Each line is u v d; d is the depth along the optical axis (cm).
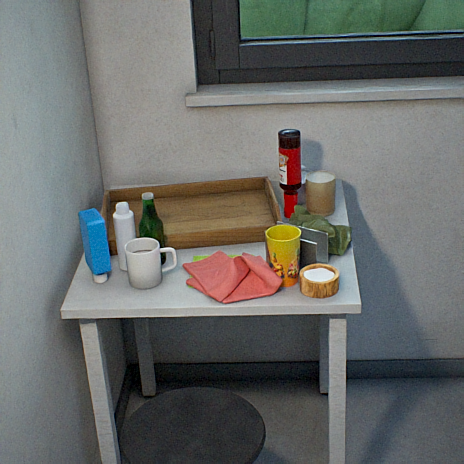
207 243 218.5
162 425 201.7
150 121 249.3
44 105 198.0
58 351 204.8
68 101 219.9
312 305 192.9
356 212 260.6
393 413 271.8
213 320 280.6
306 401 278.9
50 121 202.7
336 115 246.4
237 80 249.9
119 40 238.5
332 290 194.9
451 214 259.8
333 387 207.0
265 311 194.0
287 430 267.0
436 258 267.0
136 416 204.9
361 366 285.6
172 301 196.8
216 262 209.8
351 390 282.9
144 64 241.4
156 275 201.7
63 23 216.8
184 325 281.9
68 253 216.2
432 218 260.6
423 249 265.7
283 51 243.4
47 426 194.2
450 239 263.7
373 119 246.6
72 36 225.7
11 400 169.9
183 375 289.9
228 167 255.1
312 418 271.4
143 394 283.1
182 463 190.1
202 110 247.1
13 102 175.6
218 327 281.8
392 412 272.2
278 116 247.2
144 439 197.7
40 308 191.0
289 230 200.5
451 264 267.8
